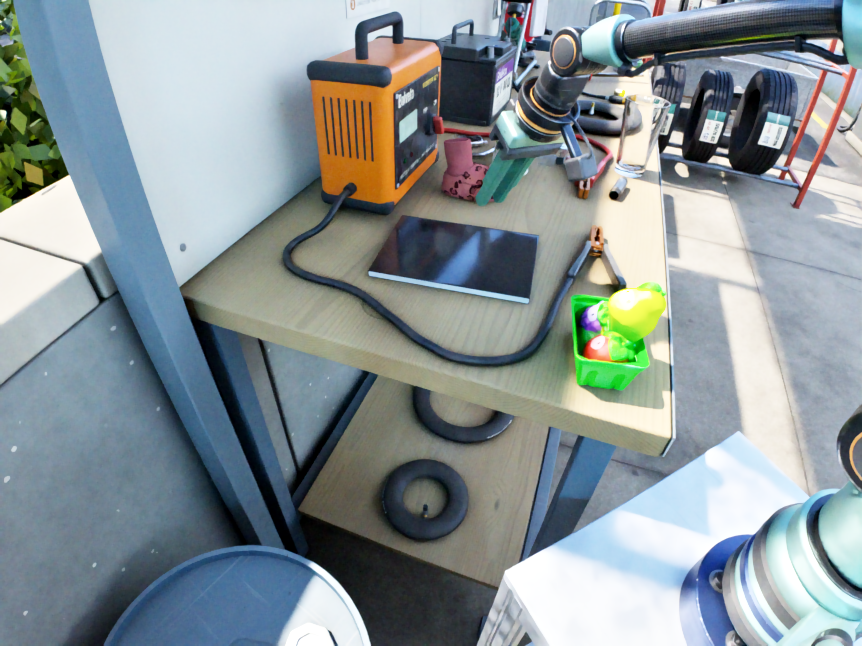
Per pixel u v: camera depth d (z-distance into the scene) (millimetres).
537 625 471
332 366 1267
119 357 604
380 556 1243
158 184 564
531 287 660
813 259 2439
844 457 305
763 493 581
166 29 508
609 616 475
